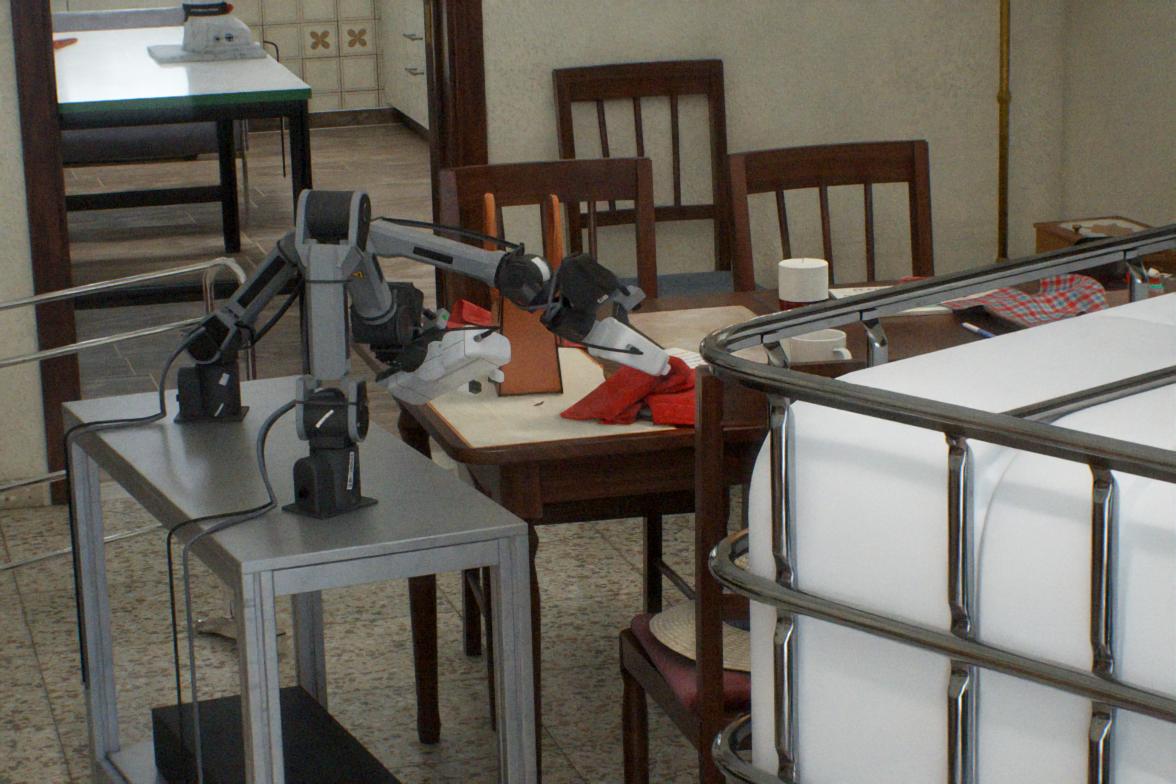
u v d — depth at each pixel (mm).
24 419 6504
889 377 2849
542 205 5339
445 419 4257
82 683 5386
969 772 2692
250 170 10973
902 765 2772
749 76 6721
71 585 5974
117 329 8333
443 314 4223
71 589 5948
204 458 4155
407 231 4199
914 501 2705
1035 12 6855
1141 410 2692
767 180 5388
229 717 4483
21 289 6429
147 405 4469
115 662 5497
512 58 6572
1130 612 2545
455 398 4379
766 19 6697
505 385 4372
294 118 7792
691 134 6721
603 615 5692
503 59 6568
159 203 9301
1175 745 2522
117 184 10745
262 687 3717
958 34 6822
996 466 2665
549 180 5330
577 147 6662
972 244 6963
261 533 3782
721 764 2934
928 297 3122
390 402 7410
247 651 3690
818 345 4287
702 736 3912
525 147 6632
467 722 5131
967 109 6874
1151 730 2539
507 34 6556
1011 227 6977
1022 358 2905
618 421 4196
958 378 2832
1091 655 2571
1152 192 6507
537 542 4214
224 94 7721
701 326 4812
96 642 4581
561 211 6691
